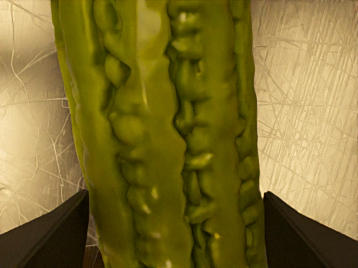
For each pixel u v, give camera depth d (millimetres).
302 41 207
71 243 158
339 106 218
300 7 203
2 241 130
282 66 209
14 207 211
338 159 226
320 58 210
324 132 221
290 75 211
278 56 208
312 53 209
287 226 150
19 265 116
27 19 189
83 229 173
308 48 208
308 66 211
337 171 228
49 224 143
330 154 225
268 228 174
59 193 212
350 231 239
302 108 216
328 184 230
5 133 201
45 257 132
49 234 136
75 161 209
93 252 223
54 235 139
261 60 207
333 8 205
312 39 207
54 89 198
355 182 231
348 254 124
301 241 136
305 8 203
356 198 234
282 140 219
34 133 203
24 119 200
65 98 200
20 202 211
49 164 207
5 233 135
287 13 203
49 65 195
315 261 125
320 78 213
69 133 205
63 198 213
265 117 215
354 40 210
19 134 202
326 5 204
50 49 193
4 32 189
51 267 137
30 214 213
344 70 214
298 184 227
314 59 210
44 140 204
